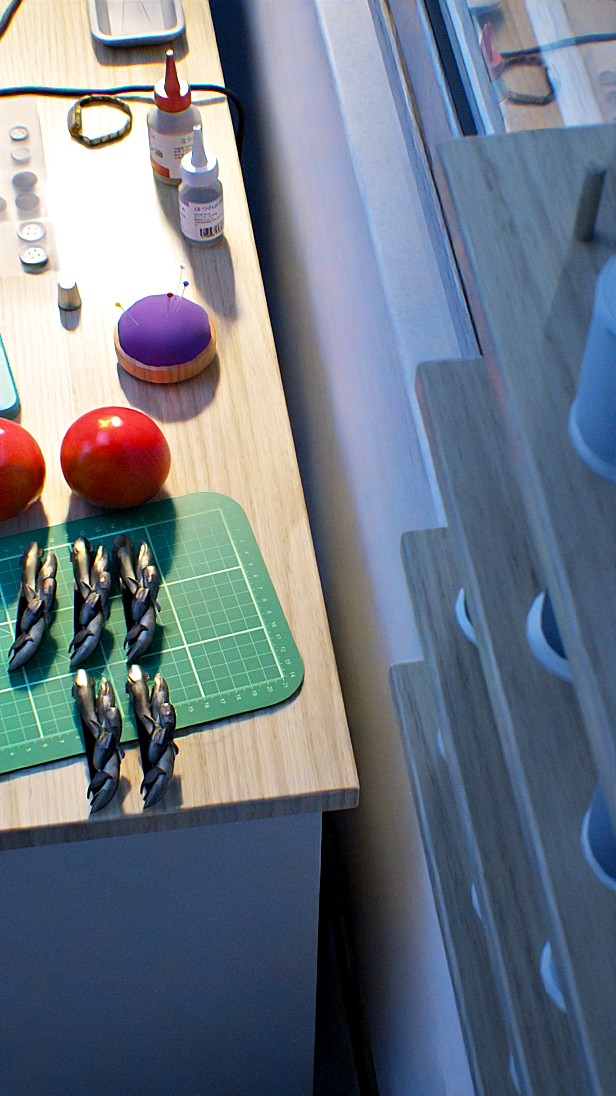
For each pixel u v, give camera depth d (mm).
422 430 915
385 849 1405
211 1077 1633
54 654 1208
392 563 1163
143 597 1205
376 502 1202
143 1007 1462
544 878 440
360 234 1118
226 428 1316
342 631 1514
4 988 1387
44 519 1272
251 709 1185
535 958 520
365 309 1138
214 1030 1530
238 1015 1507
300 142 1367
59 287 1362
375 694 1342
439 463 510
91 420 1242
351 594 1414
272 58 1486
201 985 1438
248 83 1722
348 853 1711
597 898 437
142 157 1467
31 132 1482
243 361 1350
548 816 449
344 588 1458
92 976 1391
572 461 400
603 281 367
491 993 605
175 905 1299
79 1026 1478
